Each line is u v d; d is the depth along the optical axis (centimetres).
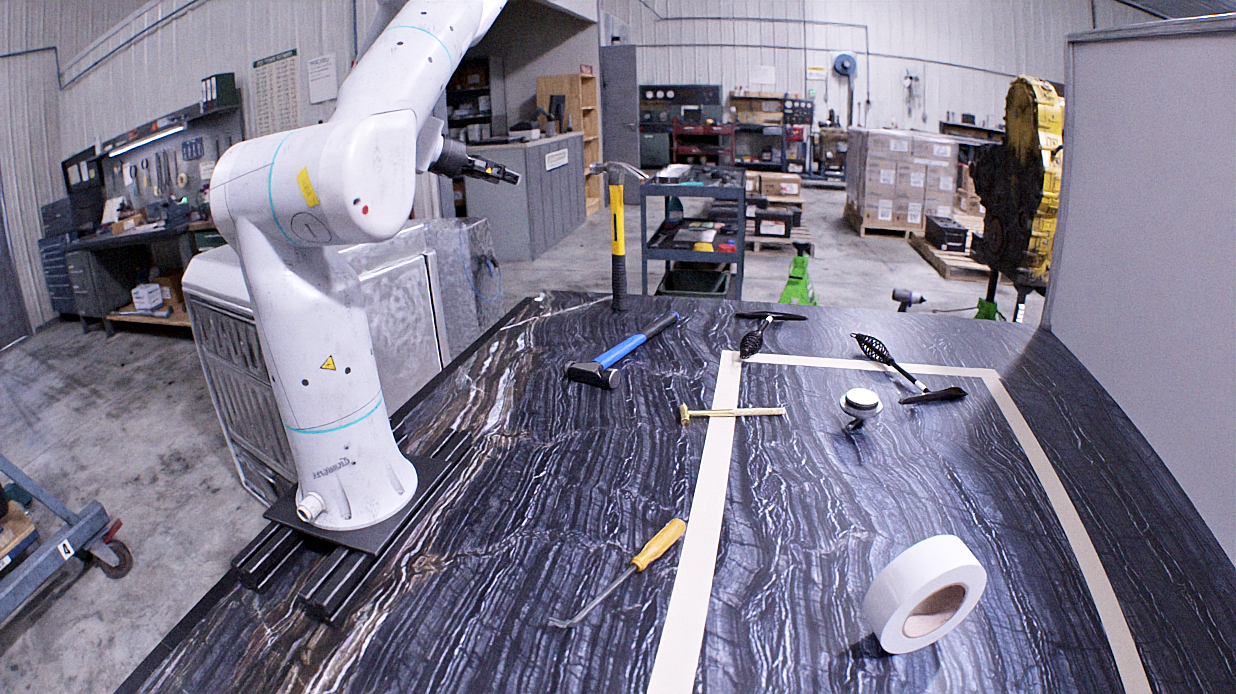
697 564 60.2
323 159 44.2
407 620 52.9
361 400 58.1
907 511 64.5
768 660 47.3
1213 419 49.0
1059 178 189.3
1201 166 50.5
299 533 60.4
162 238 312.9
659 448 81.8
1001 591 49.3
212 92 311.7
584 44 633.5
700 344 114.4
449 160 98.5
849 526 63.5
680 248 303.2
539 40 642.5
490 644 50.5
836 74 970.9
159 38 331.2
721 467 76.7
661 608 54.6
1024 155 206.5
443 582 58.3
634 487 73.7
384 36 55.8
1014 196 221.0
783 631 50.3
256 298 50.5
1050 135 190.0
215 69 332.4
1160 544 46.9
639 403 93.9
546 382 101.9
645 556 59.7
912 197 522.4
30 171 372.9
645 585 57.8
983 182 254.3
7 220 351.4
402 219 52.4
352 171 44.2
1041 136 191.2
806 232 512.1
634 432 86.0
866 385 95.5
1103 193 85.6
